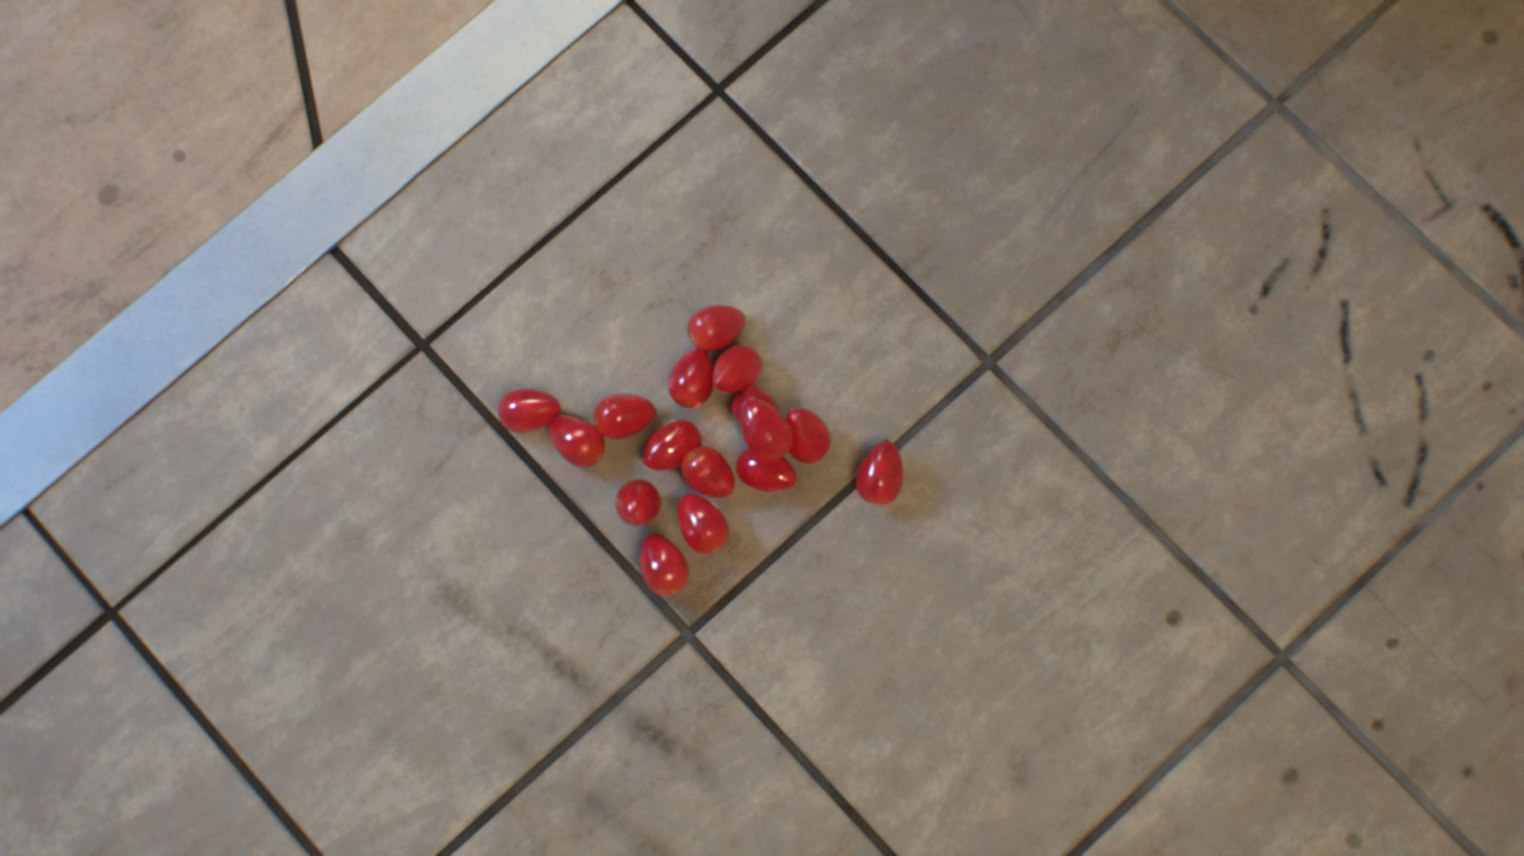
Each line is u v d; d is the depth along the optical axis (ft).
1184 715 3.433
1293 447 3.532
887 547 3.523
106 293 3.698
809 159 3.697
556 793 3.450
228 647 3.534
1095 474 3.546
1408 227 3.621
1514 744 3.398
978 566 3.508
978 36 3.739
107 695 3.524
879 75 3.729
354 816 3.456
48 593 3.571
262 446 3.616
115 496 3.607
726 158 3.705
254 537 3.578
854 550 3.525
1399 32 3.703
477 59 3.764
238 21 3.814
